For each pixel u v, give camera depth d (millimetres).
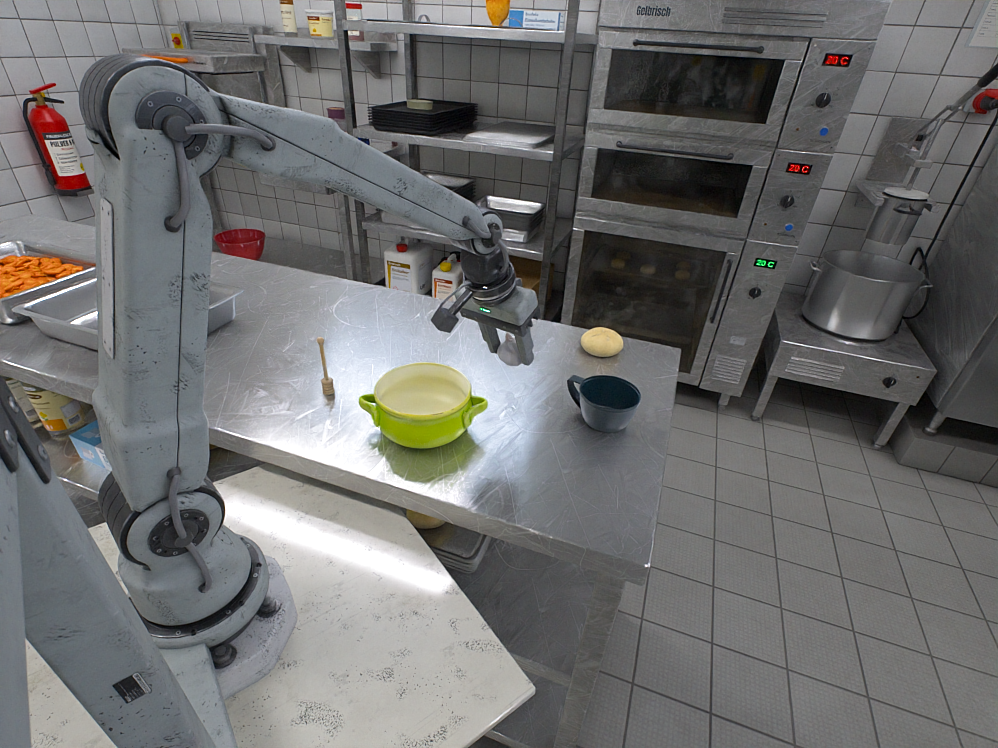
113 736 278
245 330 1087
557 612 980
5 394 189
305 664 595
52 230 1521
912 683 1422
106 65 336
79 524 233
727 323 2165
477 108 2678
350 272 2748
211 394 896
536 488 747
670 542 1785
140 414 406
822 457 2200
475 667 601
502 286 662
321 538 742
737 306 2115
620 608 1567
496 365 1020
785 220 1898
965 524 1921
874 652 1491
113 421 415
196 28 2860
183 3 2939
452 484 746
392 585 685
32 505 199
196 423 437
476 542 1061
